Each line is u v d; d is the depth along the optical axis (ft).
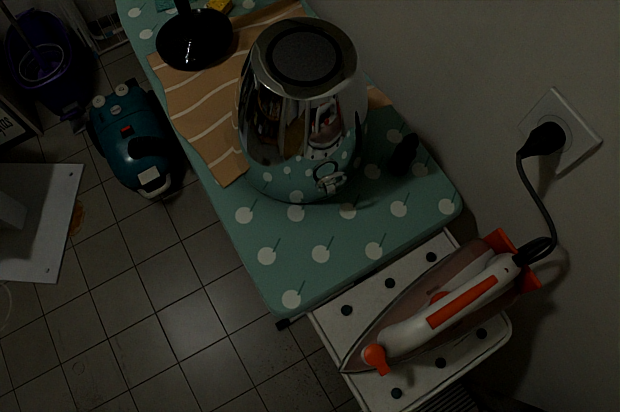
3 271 4.795
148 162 4.727
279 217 2.030
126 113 4.772
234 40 2.447
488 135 1.871
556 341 2.100
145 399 4.320
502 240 1.678
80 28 5.660
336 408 4.301
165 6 2.560
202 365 4.466
